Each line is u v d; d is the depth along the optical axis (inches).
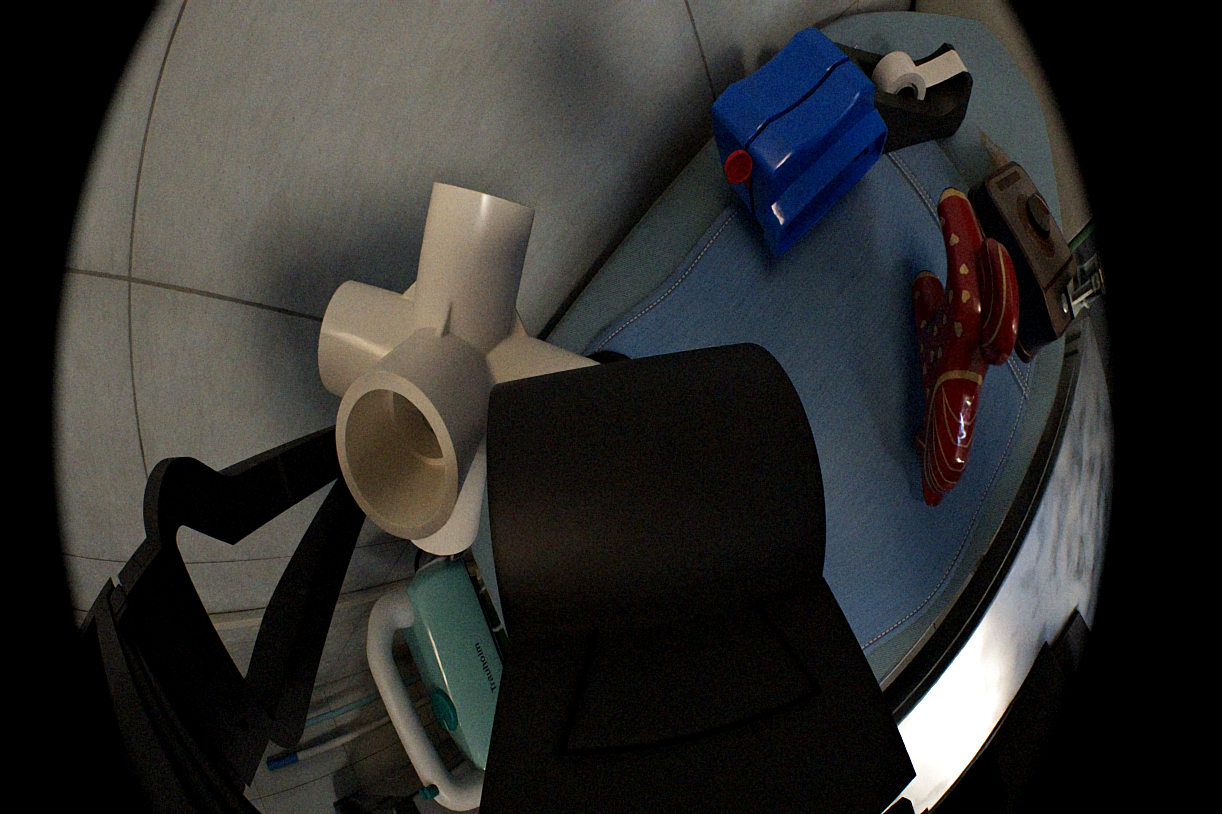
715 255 10.15
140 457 3.72
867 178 7.50
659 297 11.05
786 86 5.75
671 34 7.43
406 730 10.29
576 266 12.81
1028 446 3.94
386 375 2.39
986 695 3.48
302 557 2.55
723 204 10.14
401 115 5.64
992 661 3.65
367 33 3.92
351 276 7.42
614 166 10.32
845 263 8.09
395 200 6.96
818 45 5.02
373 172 6.10
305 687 2.01
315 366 8.21
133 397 3.01
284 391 7.80
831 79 5.03
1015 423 4.37
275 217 4.93
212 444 6.35
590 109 8.31
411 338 3.13
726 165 6.36
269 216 4.79
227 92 2.41
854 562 7.68
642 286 11.48
